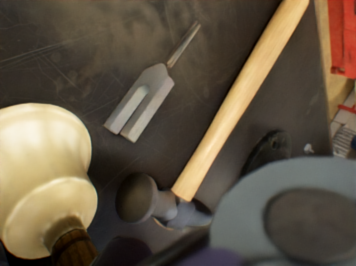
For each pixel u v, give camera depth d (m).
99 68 0.187
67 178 0.138
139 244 0.091
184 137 0.271
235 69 0.291
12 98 0.158
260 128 0.372
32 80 0.162
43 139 0.155
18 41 0.150
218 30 0.254
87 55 0.179
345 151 3.200
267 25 0.297
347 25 2.336
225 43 0.267
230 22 0.262
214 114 0.292
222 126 0.270
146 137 0.237
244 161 0.371
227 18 0.257
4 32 0.145
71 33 0.168
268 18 0.302
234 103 0.273
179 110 0.254
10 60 0.151
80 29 0.171
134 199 0.216
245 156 0.369
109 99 0.200
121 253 0.086
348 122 3.461
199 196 0.324
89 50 0.179
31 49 0.156
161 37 0.214
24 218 0.125
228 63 0.280
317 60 0.425
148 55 0.211
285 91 0.386
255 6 0.280
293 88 0.400
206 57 0.255
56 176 0.136
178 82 0.241
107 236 0.244
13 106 0.157
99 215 0.230
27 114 0.158
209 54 0.257
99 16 0.176
